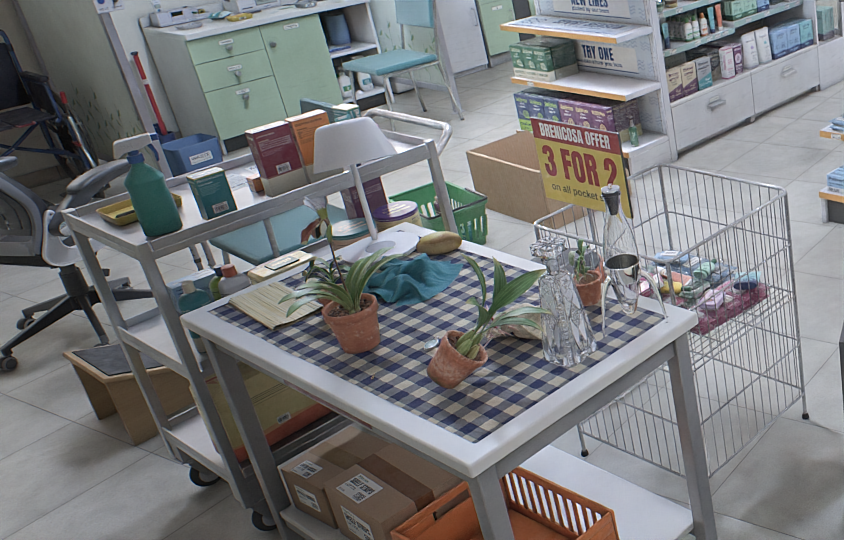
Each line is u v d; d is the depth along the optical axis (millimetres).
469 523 2263
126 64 4660
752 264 3934
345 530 2305
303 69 6016
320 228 1894
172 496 2776
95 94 5037
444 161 5386
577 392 1803
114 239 2254
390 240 2480
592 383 1831
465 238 4271
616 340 1969
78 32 4831
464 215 4155
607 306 2107
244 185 2583
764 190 4677
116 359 3052
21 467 2955
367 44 6415
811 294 3663
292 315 2146
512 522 2315
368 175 2617
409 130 5980
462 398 1807
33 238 3310
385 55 5940
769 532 2483
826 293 3663
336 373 1919
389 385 1865
